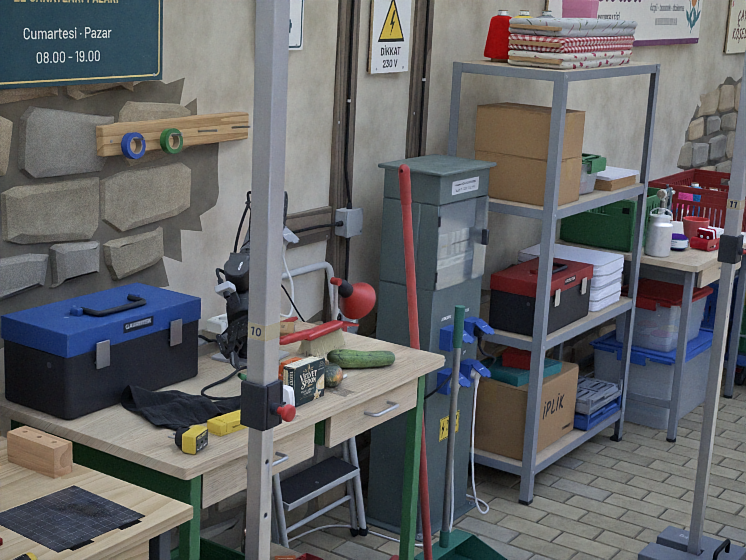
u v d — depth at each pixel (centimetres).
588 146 523.9
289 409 207.5
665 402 479.9
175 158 315.6
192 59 313.2
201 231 327.2
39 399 255.6
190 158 320.3
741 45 660.0
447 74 417.2
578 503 420.4
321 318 382.0
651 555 376.0
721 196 549.7
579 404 449.5
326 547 379.1
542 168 398.1
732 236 354.1
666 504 423.1
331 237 374.5
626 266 490.9
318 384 271.9
